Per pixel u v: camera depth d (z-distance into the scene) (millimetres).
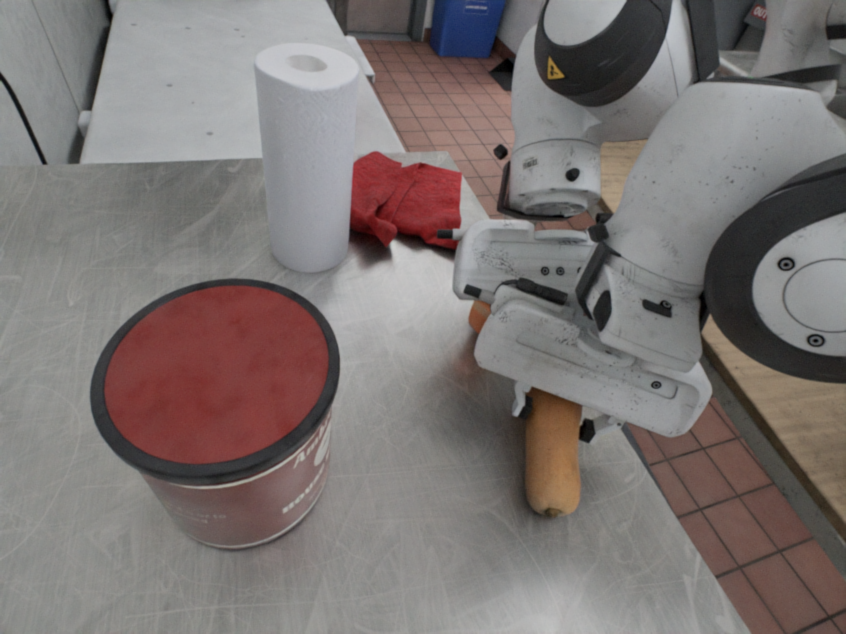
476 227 438
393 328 554
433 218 674
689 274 330
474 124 2872
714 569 1311
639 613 392
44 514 374
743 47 1970
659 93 367
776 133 283
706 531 1380
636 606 395
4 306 493
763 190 301
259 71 429
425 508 421
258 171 719
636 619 389
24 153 806
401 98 2955
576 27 326
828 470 503
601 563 413
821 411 556
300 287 574
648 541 433
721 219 308
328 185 507
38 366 454
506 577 394
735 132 287
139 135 818
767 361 247
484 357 425
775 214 225
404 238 666
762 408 545
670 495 1438
